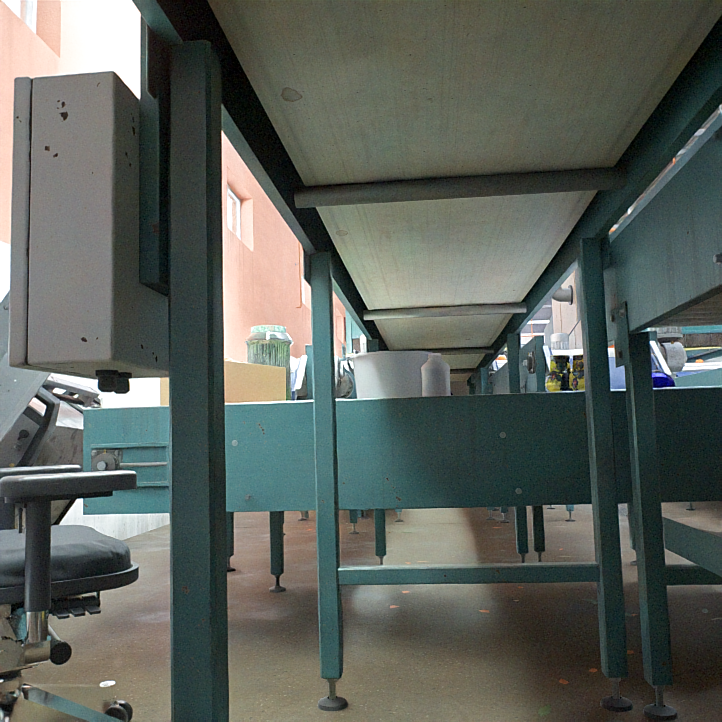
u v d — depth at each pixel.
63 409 2.724
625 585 2.814
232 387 2.207
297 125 1.134
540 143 1.239
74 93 0.721
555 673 1.830
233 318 7.408
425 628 2.292
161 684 1.838
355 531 4.520
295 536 4.495
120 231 0.719
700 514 4.926
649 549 1.553
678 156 14.425
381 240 1.822
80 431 2.608
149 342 0.783
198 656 0.731
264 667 1.952
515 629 2.247
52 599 1.295
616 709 1.567
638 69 0.984
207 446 0.750
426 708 1.625
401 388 2.225
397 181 1.394
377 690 1.750
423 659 1.979
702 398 1.904
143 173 0.770
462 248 1.923
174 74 0.794
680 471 1.892
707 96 1.031
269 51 0.908
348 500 1.968
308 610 2.578
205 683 0.728
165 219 0.782
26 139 0.721
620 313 1.588
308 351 3.057
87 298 0.699
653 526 1.557
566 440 1.927
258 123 1.255
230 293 7.332
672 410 1.908
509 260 2.073
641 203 1.438
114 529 4.455
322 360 1.712
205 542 0.741
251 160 1.140
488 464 1.941
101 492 1.206
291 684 1.811
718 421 1.895
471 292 2.552
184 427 0.755
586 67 0.974
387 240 1.824
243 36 0.872
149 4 0.721
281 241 10.071
